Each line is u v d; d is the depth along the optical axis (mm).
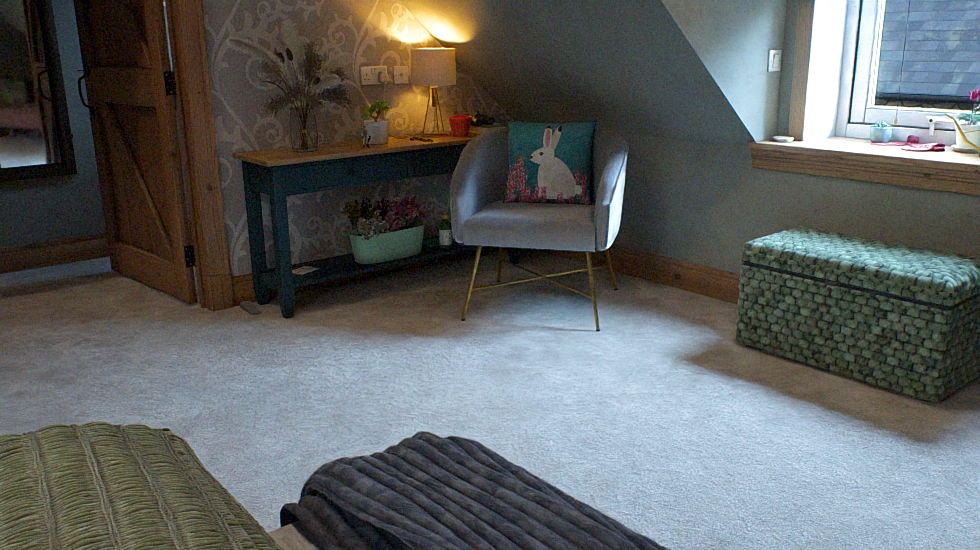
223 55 3543
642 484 2244
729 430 2540
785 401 2733
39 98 4320
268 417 2673
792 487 2218
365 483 1274
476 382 2918
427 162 3908
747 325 3164
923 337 2652
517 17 3574
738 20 3235
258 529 1001
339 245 4092
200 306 3791
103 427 1169
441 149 3946
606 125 4085
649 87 3528
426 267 4374
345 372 3022
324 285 4063
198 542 909
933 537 1991
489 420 2629
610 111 3924
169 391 2881
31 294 4009
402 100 4156
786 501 2153
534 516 1203
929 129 3295
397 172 3813
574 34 3454
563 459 2382
